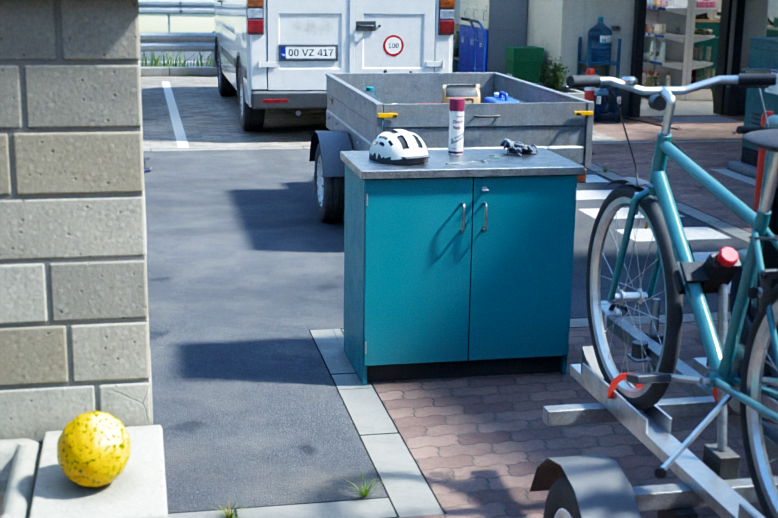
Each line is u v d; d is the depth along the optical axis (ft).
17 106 8.798
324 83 38.515
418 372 16.925
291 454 14.306
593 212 28.518
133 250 9.206
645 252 24.616
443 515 12.781
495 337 16.814
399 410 15.757
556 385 16.772
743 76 11.081
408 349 16.606
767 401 12.136
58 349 9.264
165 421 15.274
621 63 46.327
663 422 11.652
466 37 52.262
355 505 12.988
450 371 17.015
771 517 9.347
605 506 9.991
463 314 16.643
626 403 11.915
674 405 12.661
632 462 14.209
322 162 25.962
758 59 33.544
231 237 25.448
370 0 38.179
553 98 26.314
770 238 9.086
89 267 9.168
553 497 10.791
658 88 11.087
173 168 33.739
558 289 16.831
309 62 38.299
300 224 26.793
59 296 9.174
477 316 16.690
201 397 16.128
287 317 19.797
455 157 17.025
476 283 16.576
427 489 13.406
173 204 28.789
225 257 23.731
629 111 46.663
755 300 17.035
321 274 22.542
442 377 17.012
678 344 11.067
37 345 9.226
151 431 9.389
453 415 15.609
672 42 53.088
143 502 8.161
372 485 13.489
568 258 16.753
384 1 38.271
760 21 47.027
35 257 9.077
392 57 38.772
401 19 38.542
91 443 8.133
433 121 23.726
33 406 9.330
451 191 16.205
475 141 24.011
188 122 43.292
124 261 9.215
